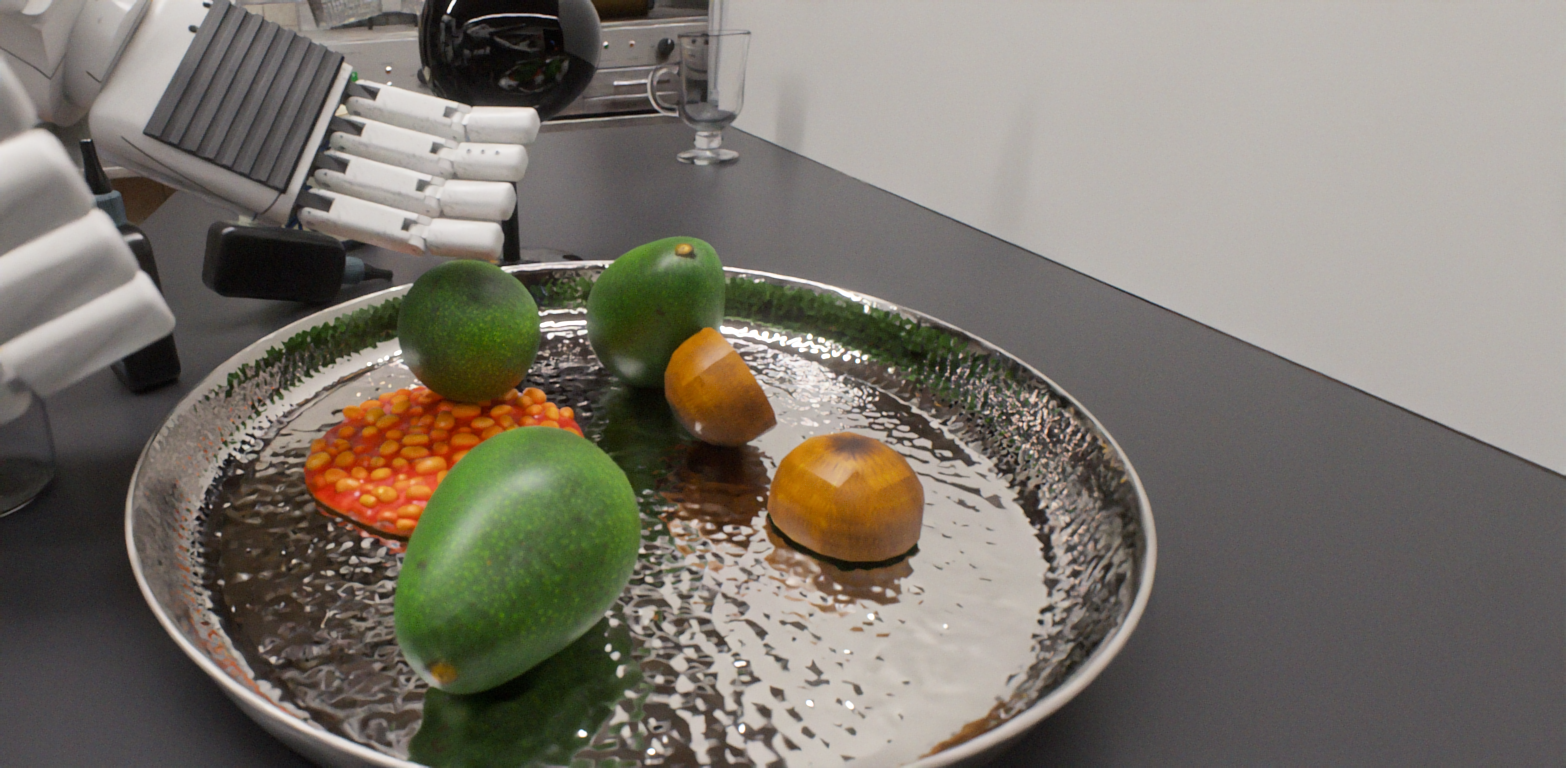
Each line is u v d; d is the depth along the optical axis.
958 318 0.508
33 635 0.299
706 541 0.320
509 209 0.337
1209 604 0.280
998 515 0.324
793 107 0.963
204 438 0.379
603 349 0.415
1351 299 0.402
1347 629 0.266
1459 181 0.356
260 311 0.588
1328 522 0.315
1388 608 0.274
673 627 0.280
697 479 0.359
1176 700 0.245
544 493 0.247
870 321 0.439
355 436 0.393
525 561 0.237
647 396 0.431
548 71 0.504
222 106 0.328
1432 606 0.273
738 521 0.330
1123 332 0.477
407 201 0.345
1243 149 0.447
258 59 0.338
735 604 0.288
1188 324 0.482
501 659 0.234
